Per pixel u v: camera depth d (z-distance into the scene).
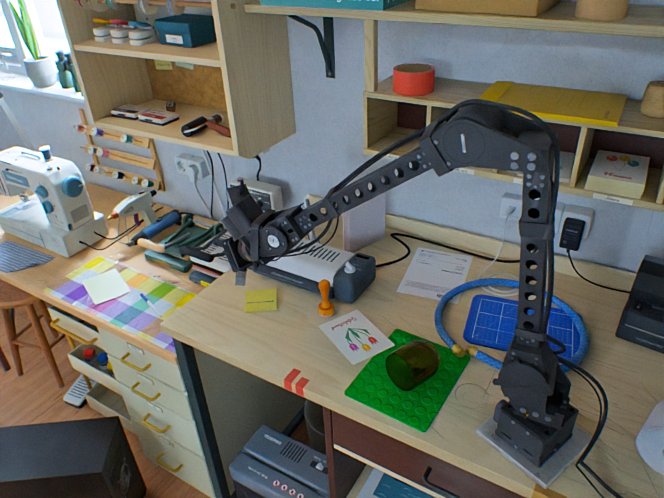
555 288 1.276
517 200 1.285
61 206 1.704
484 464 0.887
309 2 1.110
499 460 0.892
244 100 1.347
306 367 1.094
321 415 1.933
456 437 0.934
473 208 1.395
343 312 1.237
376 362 1.091
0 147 2.601
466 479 0.951
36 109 2.265
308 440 2.009
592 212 1.218
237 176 1.809
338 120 1.484
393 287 1.309
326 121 1.506
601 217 1.230
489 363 1.064
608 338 1.124
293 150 1.622
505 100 1.075
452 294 1.252
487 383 1.036
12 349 2.283
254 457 1.572
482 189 1.355
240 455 1.569
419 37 1.250
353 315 1.223
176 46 1.428
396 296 1.278
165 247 1.692
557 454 0.883
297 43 1.433
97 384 2.087
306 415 1.821
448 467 0.961
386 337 1.152
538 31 1.111
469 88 1.184
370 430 1.032
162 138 1.516
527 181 0.688
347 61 1.380
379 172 0.792
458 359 1.087
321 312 1.220
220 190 1.890
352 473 1.293
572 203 1.250
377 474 1.328
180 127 1.562
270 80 1.416
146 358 1.487
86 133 2.085
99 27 1.545
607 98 1.059
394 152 1.244
